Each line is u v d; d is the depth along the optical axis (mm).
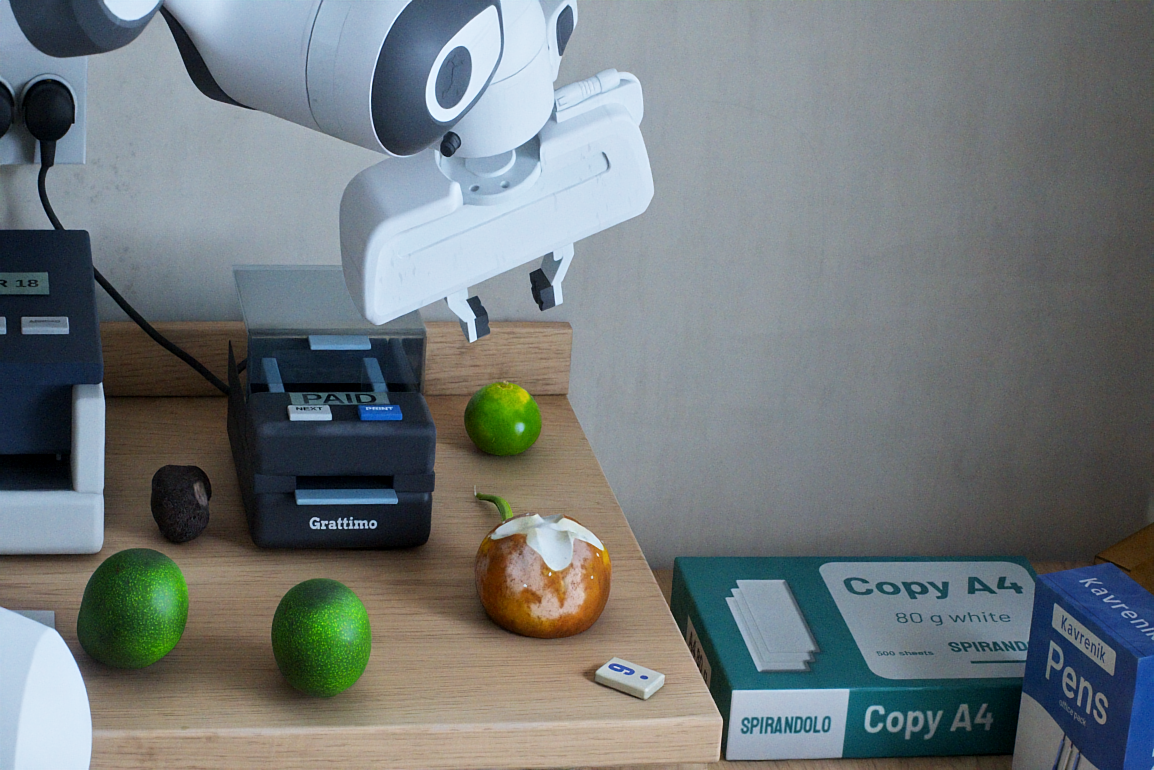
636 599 2057
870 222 2411
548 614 1975
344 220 1804
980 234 2435
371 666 1936
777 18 2338
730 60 2341
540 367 2358
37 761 1267
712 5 2324
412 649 1962
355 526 2068
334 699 1891
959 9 2367
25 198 2258
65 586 1998
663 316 2400
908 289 2437
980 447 2499
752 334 2421
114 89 2246
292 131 2286
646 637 2006
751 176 2377
